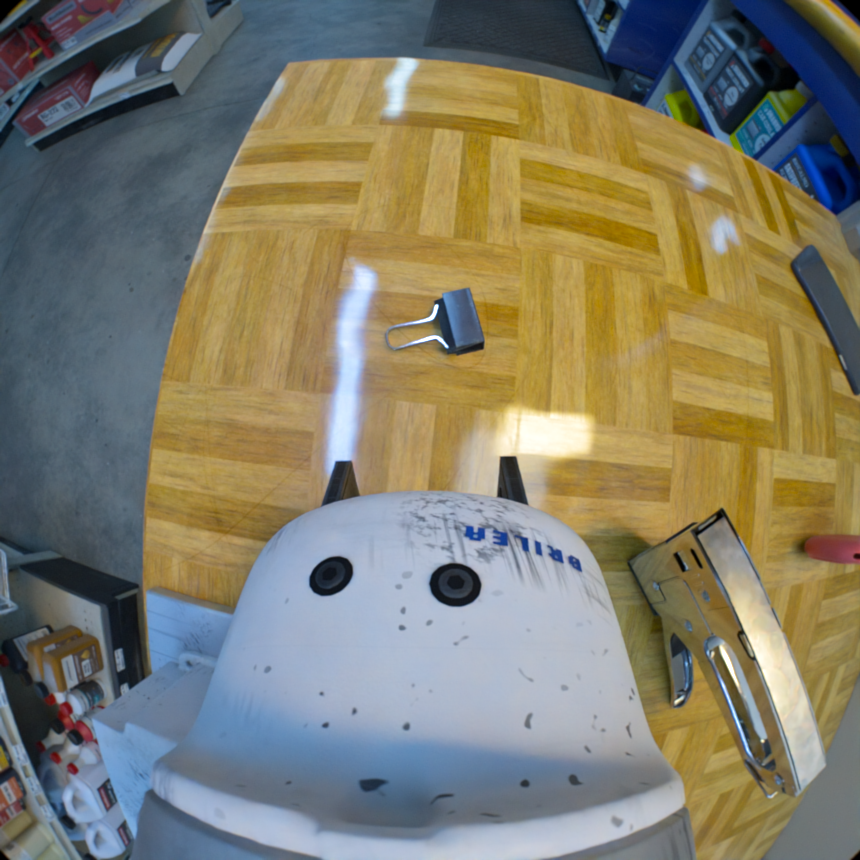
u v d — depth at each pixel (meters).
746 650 0.106
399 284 0.212
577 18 1.241
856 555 0.169
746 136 0.535
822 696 0.191
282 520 0.196
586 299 0.216
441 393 0.206
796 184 0.427
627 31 0.863
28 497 0.884
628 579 0.200
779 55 0.405
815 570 0.204
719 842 0.170
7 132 1.049
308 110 0.227
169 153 1.040
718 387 0.215
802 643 0.197
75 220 1.000
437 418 0.205
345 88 0.231
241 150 0.221
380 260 0.214
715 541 0.127
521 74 0.241
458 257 0.216
